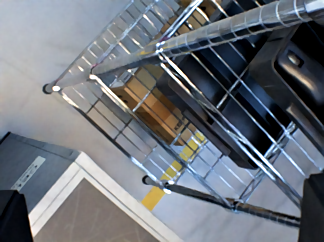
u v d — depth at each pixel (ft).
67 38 4.939
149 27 5.280
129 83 4.007
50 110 4.868
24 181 2.338
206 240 5.524
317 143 2.244
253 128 3.558
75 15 4.971
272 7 1.349
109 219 1.949
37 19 4.820
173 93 3.156
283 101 2.244
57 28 4.899
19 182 2.417
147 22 5.272
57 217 1.868
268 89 2.239
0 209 0.441
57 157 2.170
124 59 2.536
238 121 3.509
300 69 2.234
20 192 2.235
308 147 6.098
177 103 3.265
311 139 2.246
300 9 1.233
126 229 1.976
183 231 5.413
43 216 1.848
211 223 5.549
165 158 5.337
